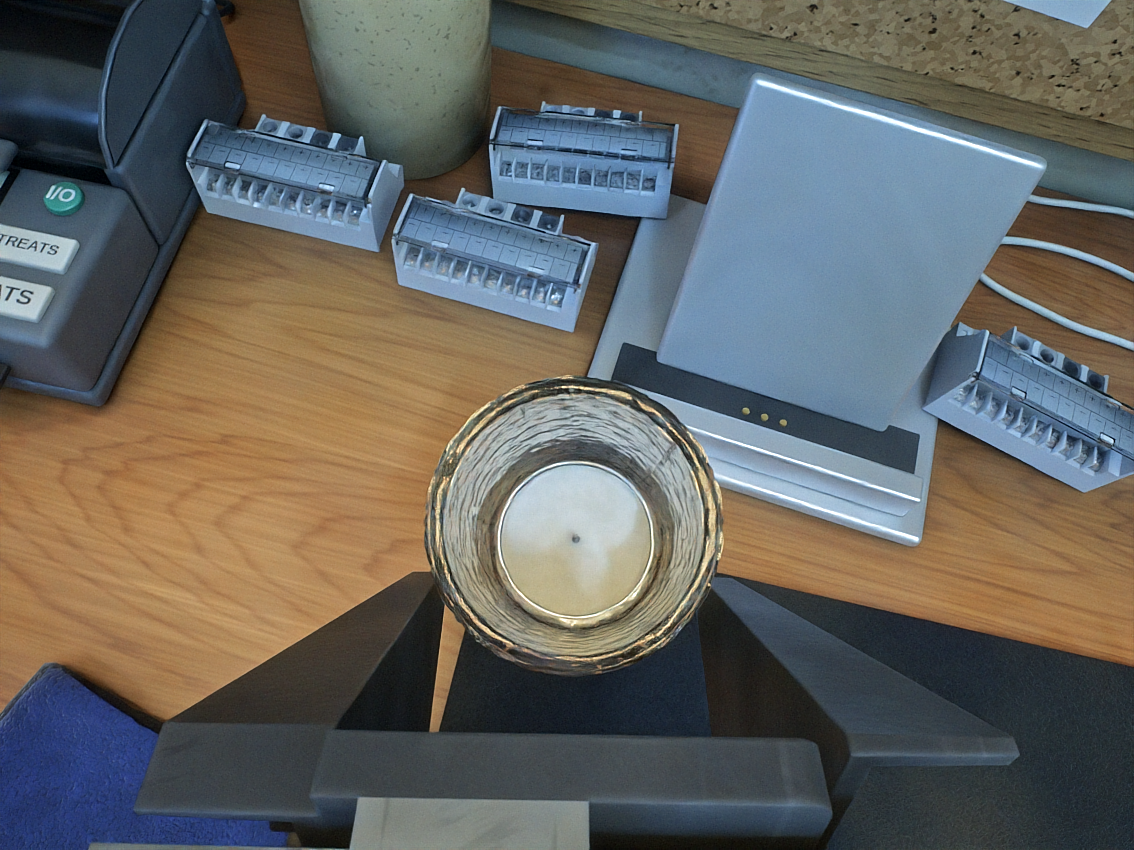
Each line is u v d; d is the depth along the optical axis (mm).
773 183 308
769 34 398
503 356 387
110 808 286
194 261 394
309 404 370
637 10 406
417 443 367
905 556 364
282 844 278
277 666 119
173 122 361
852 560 362
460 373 382
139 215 352
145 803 90
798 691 116
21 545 336
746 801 87
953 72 392
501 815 85
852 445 363
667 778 89
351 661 121
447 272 381
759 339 351
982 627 354
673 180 436
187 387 369
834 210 309
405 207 370
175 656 324
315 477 357
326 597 338
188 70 364
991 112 407
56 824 282
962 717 104
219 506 349
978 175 289
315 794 86
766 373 360
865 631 346
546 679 328
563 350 391
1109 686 345
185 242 398
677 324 356
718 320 350
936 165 290
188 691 320
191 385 369
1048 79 383
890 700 110
